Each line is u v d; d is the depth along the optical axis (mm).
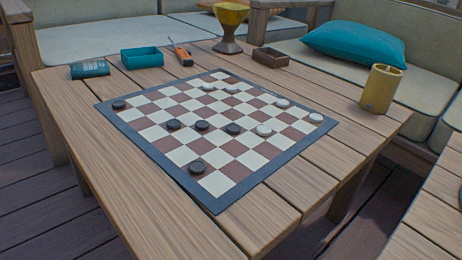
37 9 1104
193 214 336
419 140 795
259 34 1128
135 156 417
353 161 455
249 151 448
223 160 423
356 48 952
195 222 326
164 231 312
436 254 308
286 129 515
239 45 959
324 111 597
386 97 583
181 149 436
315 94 668
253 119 535
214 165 411
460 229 343
